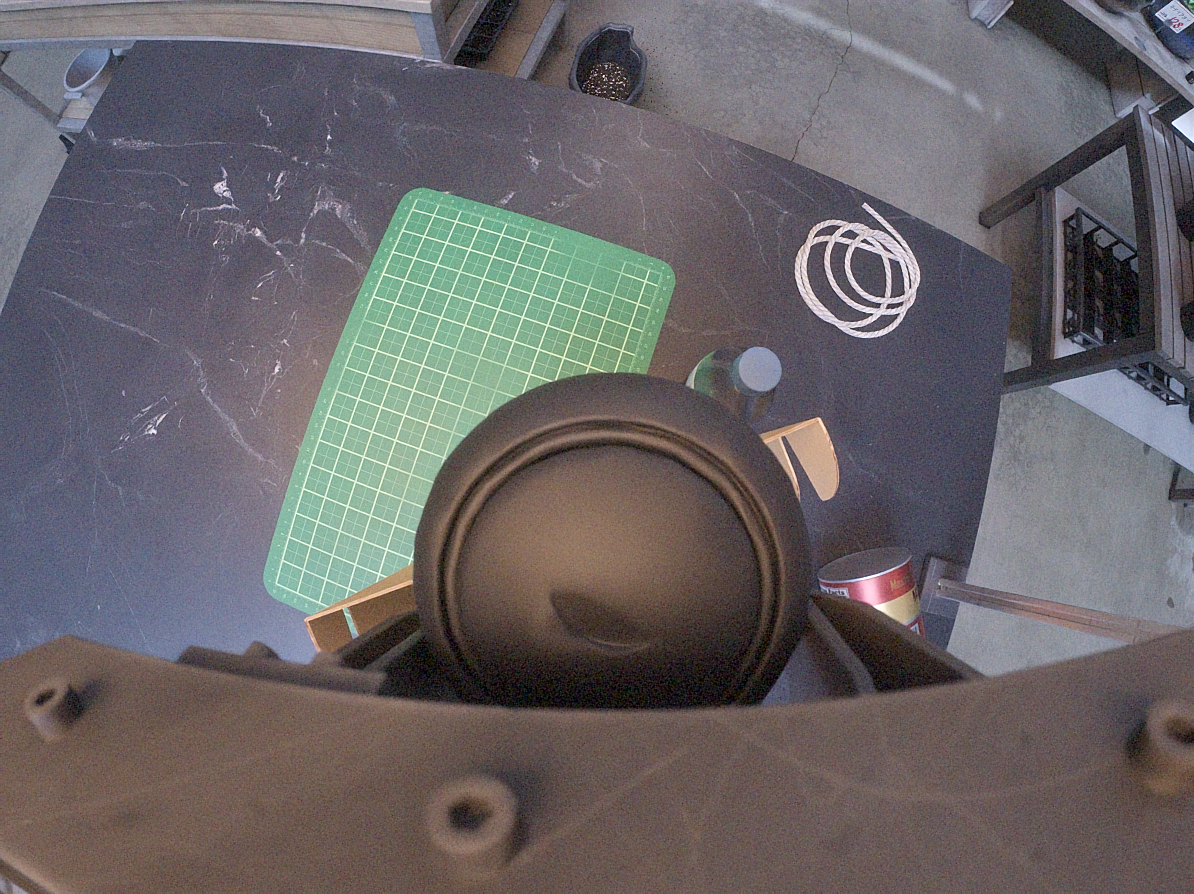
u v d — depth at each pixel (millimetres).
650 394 76
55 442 491
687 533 67
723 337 549
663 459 70
